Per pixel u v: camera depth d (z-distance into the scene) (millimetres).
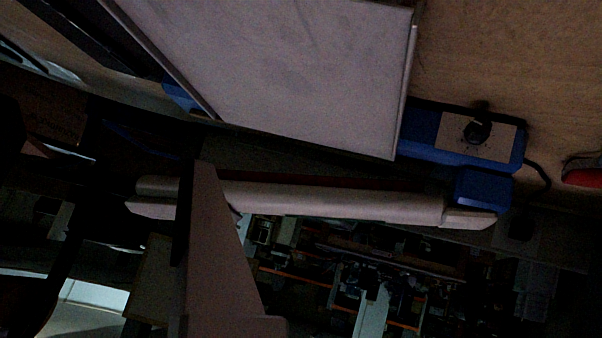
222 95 362
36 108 1029
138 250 4689
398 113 289
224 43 271
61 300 6008
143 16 277
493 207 386
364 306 7110
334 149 427
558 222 622
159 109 666
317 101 320
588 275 520
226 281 81
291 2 211
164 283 646
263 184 414
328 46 240
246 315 76
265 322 77
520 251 619
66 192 3271
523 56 300
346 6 202
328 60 255
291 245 6373
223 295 78
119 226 3231
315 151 467
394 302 5835
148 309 642
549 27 272
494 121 390
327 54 248
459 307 4472
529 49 292
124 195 805
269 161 671
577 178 434
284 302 8566
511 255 630
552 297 4688
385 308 7077
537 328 5173
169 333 81
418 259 3330
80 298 5993
